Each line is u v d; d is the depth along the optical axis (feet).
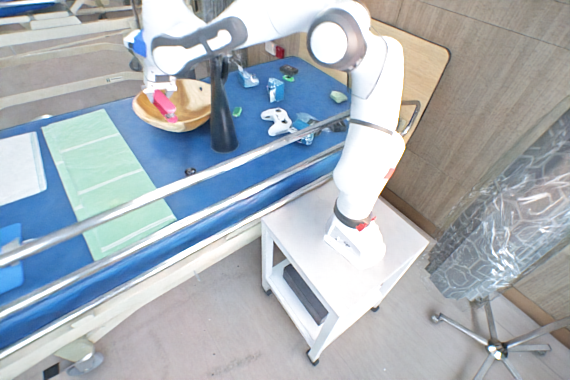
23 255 1.732
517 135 3.961
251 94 4.792
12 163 3.302
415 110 4.214
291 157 3.767
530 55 3.497
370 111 2.018
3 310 1.912
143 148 3.677
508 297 5.101
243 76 4.826
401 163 5.798
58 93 6.927
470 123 4.396
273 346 4.343
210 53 2.020
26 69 9.486
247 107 4.509
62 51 8.227
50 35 6.001
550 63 3.383
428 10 4.204
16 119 7.648
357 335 4.536
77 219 2.875
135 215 2.904
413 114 4.278
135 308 3.664
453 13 3.965
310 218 3.361
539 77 3.516
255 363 4.174
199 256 3.408
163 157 3.576
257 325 4.532
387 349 4.427
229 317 4.585
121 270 2.643
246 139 3.955
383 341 4.503
